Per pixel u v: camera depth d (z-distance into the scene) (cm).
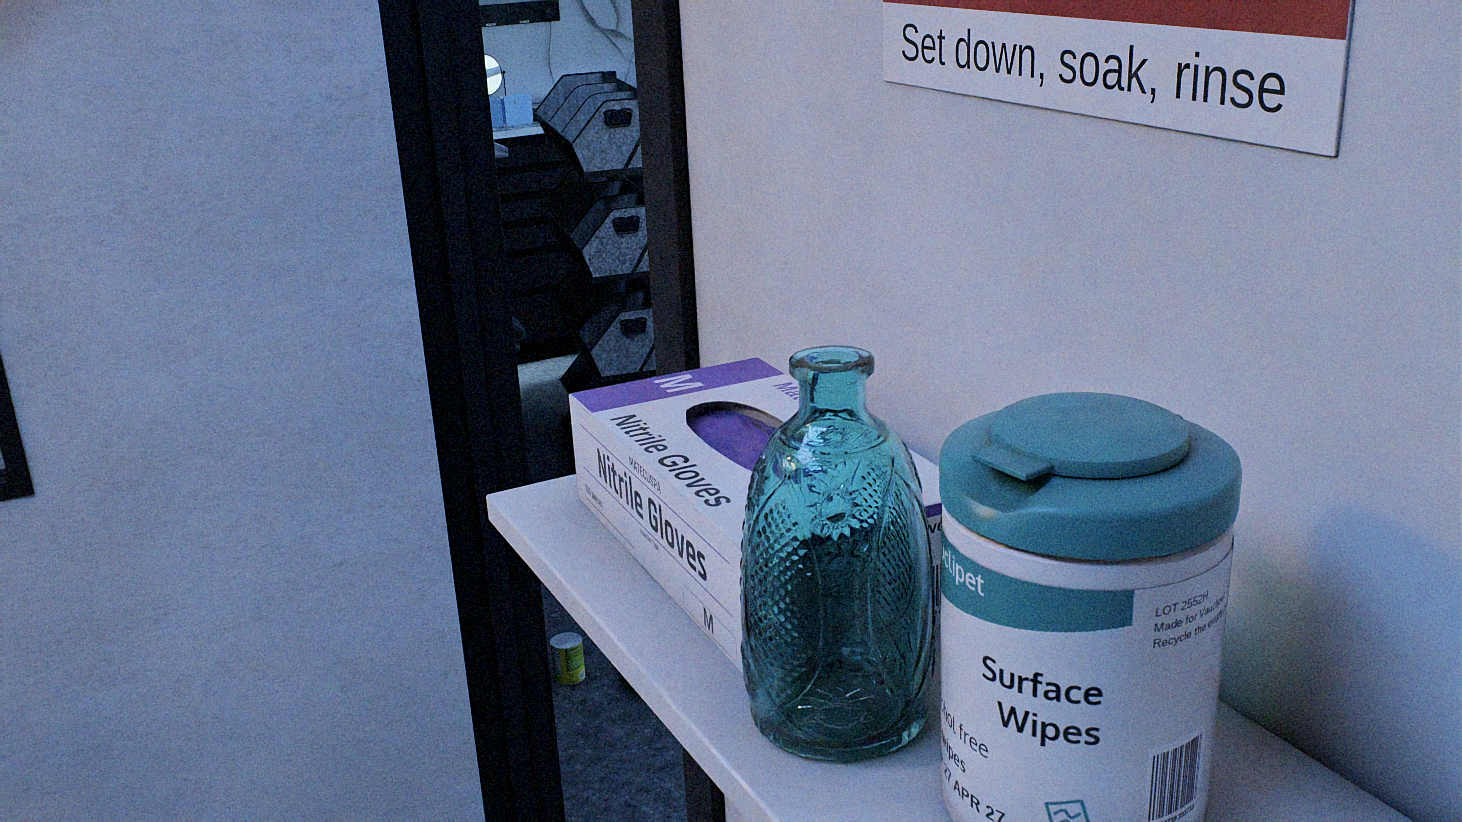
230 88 164.8
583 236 423.1
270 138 168.4
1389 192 48.7
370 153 174.1
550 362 561.4
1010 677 47.6
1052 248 65.7
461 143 184.3
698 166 98.9
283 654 189.3
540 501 83.5
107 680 179.9
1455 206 46.5
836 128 81.0
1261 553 57.6
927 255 75.2
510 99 526.8
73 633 176.2
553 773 221.3
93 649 177.9
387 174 175.8
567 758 301.9
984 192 69.6
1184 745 48.2
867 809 54.3
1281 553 56.6
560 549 77.2
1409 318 49.0
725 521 63.8
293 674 190.8
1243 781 54.8
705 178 98.3
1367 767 54.8
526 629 211.1
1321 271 52.0
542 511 82.1
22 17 153.4
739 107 91.5
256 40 164.4
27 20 153.7
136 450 172.7
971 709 49.6
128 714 182.5
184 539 178.7
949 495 48.1
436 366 191.9
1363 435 51.8
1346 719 55.3
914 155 74.4
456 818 209.2
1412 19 46.5
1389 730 53.5
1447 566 49.6
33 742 178.2
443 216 184.9
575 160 400.1
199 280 169.8
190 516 178.1
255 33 164.1
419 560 193.8
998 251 69.5
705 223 99.8
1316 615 55.6
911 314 77.8
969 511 46.9
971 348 73.3
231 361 174.4
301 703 192.6
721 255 98.5
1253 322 55.5
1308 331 53.1
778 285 91.6
